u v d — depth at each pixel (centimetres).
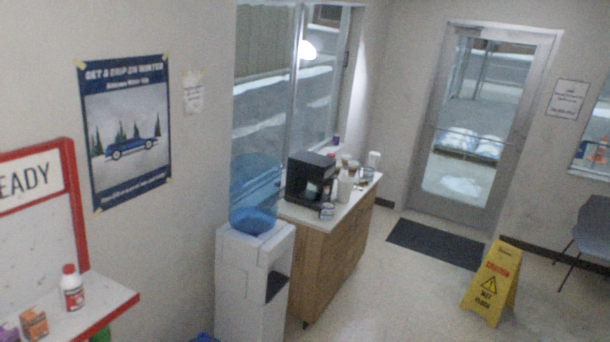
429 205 473.7
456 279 369.0
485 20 376.7
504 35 387.0
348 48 360.6
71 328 126.3
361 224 334.9
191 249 216.6
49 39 122.9
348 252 321.7
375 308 323.1
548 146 386.2
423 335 302.4
